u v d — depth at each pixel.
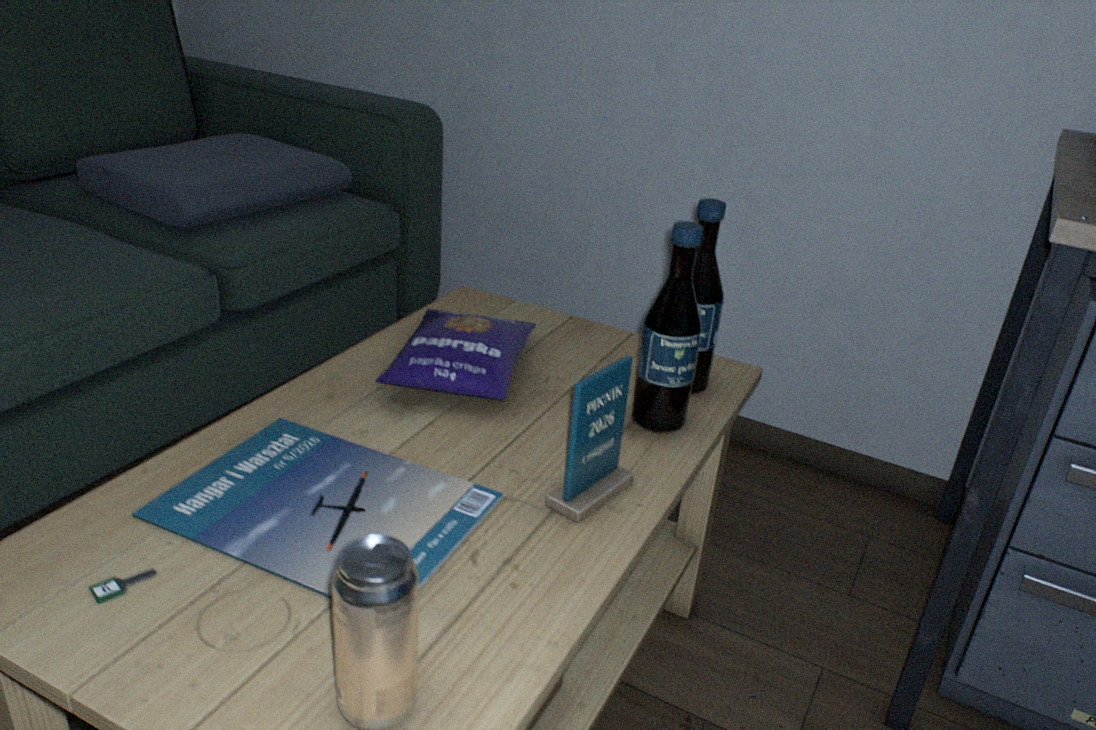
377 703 0.616
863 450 1.761
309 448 0.953
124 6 1.771
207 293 1.398
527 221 1.935
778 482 1.755
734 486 1.730
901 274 1.597
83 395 1.287
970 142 1.463
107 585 0.745
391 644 0.595
